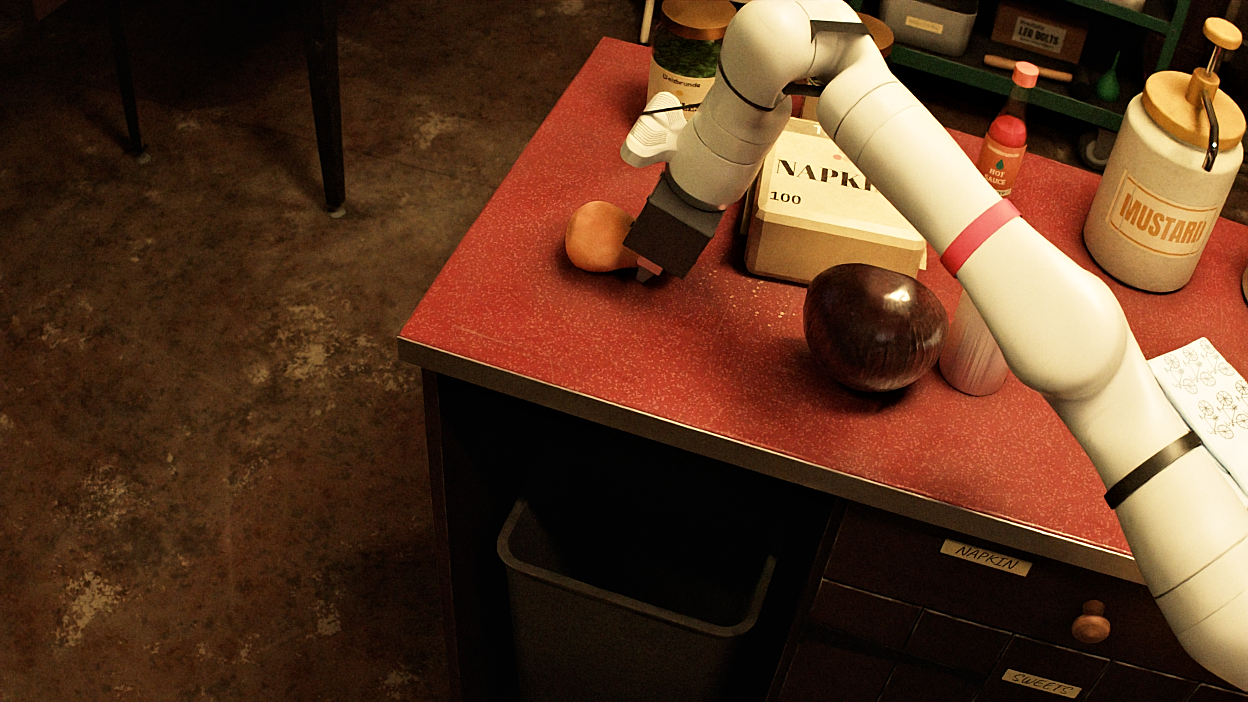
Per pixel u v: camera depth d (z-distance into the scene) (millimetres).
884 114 879
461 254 1183
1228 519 754
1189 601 754
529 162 1288
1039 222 1290
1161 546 772
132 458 2109
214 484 2089
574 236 1138
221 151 2733
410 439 2198
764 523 1688
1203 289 1239
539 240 1204
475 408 1348
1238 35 1049
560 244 1202
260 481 2104
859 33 923
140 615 1887
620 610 1419
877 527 1099
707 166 1031
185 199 2609
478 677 1731
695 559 1792
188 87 2906
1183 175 1112
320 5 2210
